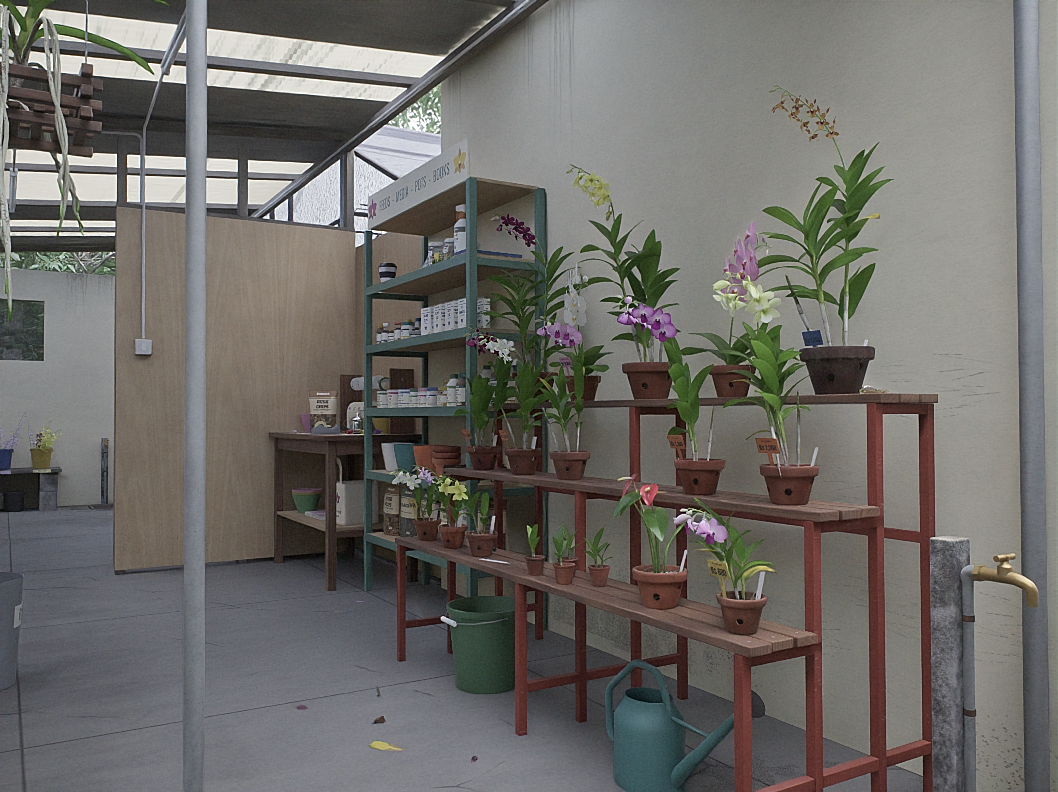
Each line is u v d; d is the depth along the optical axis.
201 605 1.168
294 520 5.027
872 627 1.948
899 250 2.250
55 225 7.875
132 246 5.038
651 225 3.112
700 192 2.894
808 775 1.840
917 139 2.208
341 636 3.574
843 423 2.395
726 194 2.790
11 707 2.716
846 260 2.097
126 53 1.177
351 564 5.295
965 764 1.685
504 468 3.333
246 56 4.344
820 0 2.474
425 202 3.944
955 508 2.112
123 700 2.780
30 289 8.660
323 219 6.457
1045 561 1.861
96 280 8.964
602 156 3.370
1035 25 1.883
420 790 2.107
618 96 3.285
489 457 3.222
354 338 5.712
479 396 3.273
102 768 2.244
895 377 2.257
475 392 3.258
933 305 2.166
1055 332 1.915
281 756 2.320
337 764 2.265
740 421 2.729
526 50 3.868
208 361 5.241
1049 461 1.924
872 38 2.324
